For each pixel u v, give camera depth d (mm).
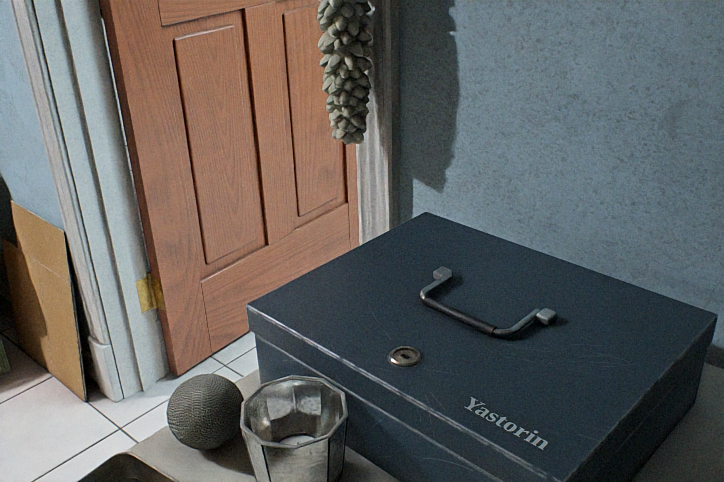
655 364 528
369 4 816
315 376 581
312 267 2173
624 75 666
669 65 636
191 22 1610
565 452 453
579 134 718
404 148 879
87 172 1550
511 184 793
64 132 1485
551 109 728
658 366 526
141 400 1797
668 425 572
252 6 1724
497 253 682
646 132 672
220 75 1704
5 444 1673
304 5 1869
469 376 522
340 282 644
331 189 2148
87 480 532
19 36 1420
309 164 2040
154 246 1685
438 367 533
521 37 721
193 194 1748
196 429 562
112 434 1692
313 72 1951
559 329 570
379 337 568
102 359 1738
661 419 551
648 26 636
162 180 1651
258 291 2011
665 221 691
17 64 1512
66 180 1527
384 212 921
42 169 1624
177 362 1841
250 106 1816
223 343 1957
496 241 703
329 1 779
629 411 486
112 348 1734
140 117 1560
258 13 1741
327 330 579
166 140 1630
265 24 1768
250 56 1758
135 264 1710
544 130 742
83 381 1774
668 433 580
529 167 770
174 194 1689
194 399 568
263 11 1752
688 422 603
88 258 1617
